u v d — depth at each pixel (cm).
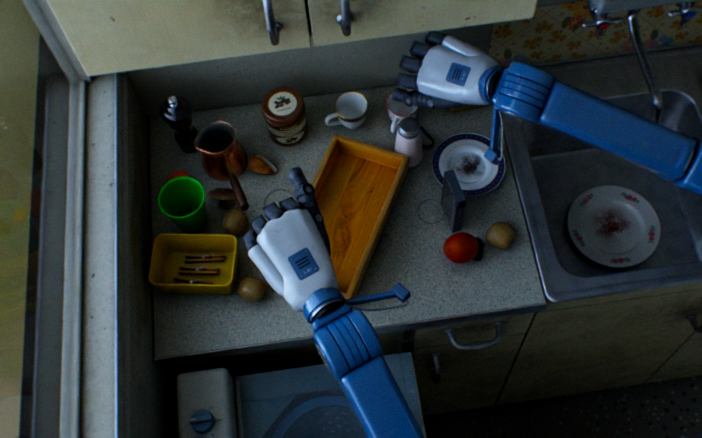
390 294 122.5
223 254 148.8
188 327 144.2
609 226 168.7
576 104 127.7
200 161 159.5
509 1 108.5
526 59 164.4
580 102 127.7
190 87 158.4
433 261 148.3
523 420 220.5
